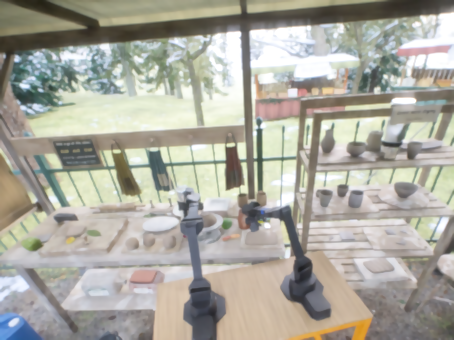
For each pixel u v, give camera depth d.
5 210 3.460
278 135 6.403
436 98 1.517
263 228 1.647
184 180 4.513
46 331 2.127
